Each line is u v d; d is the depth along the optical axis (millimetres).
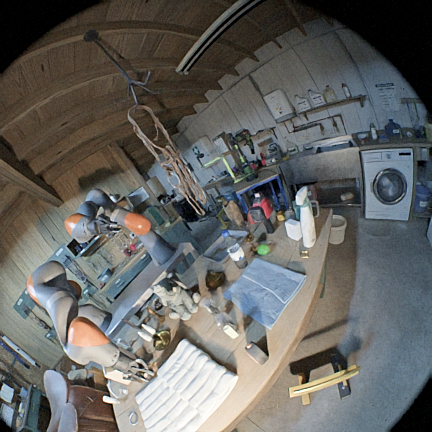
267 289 518
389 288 532
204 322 561
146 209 2276
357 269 860
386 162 556
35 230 1271
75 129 925
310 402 425
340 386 367
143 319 780
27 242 1197
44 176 1069
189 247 1205
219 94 1682
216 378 324
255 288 555
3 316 818
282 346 329
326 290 962
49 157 851
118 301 1075
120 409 324
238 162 2334
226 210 962
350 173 970
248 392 267
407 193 464
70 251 1476
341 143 1066
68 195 1532
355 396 263
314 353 673
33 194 770
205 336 502
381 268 675
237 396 270
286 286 472
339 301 815
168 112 1899
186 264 1603
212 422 225
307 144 1482
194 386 332
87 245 1607
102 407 349
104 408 351
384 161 570
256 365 324
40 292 351
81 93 563
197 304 643
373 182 778
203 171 3436
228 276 707
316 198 1679
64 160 1193
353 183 1318
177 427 228
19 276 1108
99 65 402
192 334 539
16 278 1071
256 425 465
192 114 2186
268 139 1847
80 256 1715
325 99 805
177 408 287
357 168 872
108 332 781
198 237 3392
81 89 523
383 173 628
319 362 602
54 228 1459
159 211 2408
